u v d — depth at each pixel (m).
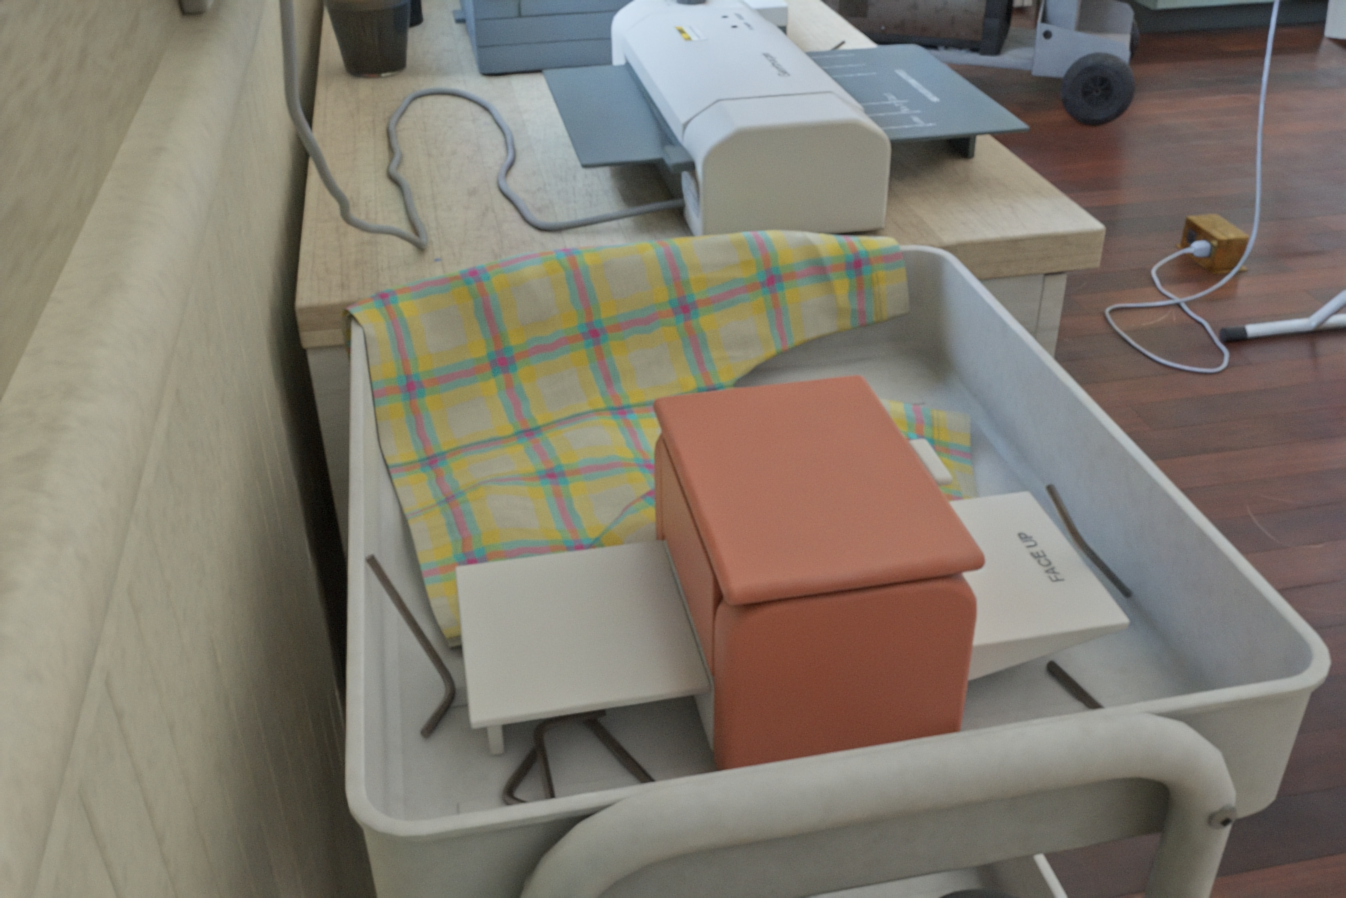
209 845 0.488
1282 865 1.367
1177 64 3.874
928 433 0.722
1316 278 2.595
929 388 0.788
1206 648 0.553
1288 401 2.185
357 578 0.522
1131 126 3.397
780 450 0.537
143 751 0.412
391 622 0.605
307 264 0.856
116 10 0.500
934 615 0.485
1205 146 3.260
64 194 0.398
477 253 0.869
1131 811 0.485
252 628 0.636
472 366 0.754
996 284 0.907
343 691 1.006
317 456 1.022
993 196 0.947
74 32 0.433
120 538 0.309
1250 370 2.277
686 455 0.534
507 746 0.538
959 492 0.677
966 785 0.421
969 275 0.761
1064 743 0.429
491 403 0.752
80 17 0.443
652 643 0.532
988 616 0.544
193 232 0.452
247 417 0.699
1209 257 2.627
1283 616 0.498
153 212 0.428
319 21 1.657
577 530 0.661
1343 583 1.768
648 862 0.409
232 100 0.586
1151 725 0.437
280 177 0.997
